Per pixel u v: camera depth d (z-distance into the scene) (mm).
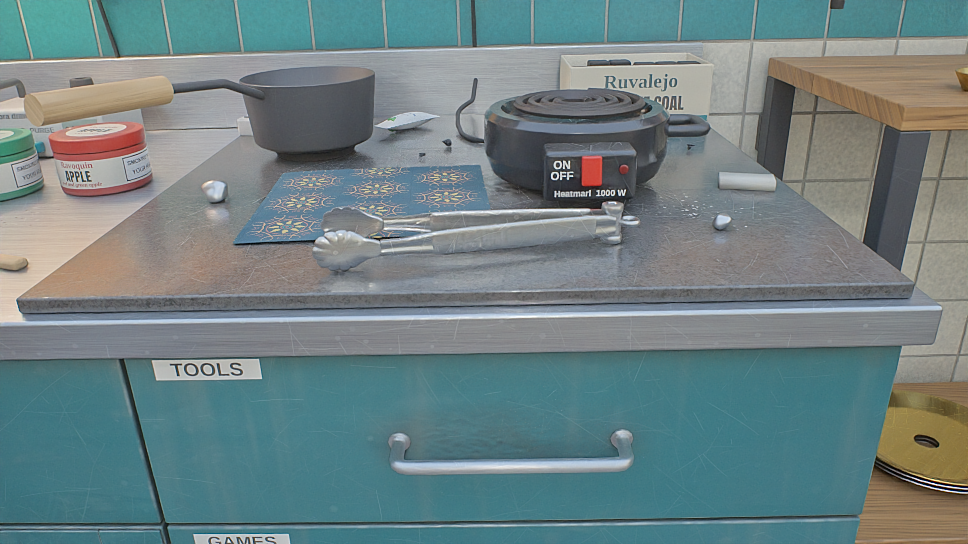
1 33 991
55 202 719
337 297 476
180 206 655
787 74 918
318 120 753
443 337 473
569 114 620
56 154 724
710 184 676
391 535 559
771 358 494
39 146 875
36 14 981
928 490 939
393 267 512
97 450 531
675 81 834
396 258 527
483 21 979
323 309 480
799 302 472
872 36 979
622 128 604
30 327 474
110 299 479
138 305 480
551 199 592
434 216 547
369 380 504
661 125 631
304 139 760
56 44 996
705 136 853
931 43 982
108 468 538
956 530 872
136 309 481
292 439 525
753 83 1006
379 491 543
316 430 521
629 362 496
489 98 1004
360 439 524
